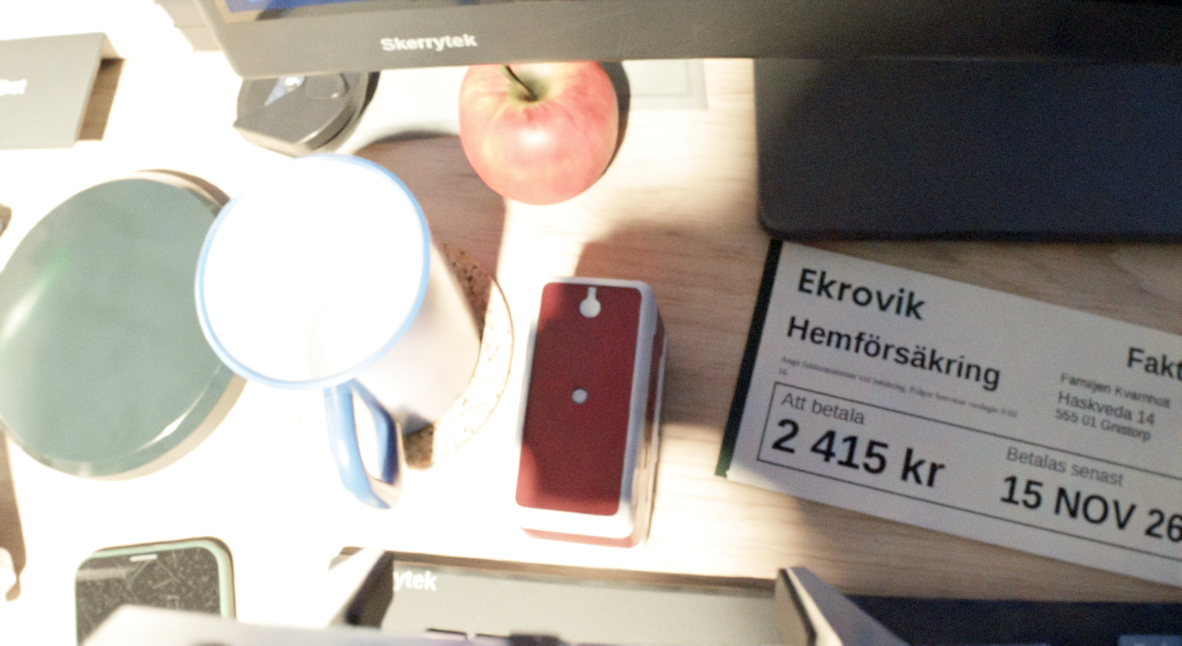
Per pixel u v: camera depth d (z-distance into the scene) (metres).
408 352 0.326
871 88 0.412
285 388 0.314
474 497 0.396
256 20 0.301
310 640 0.108
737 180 0.421
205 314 0.325
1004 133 0.398
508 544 0.389
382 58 0.315
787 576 0.200
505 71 0.374
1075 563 0.357
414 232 0.370
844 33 0.291
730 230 0.415
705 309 0.406
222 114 0.465
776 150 0.409
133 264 0.422
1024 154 0.394
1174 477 0.360
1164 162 0.385
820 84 0.415
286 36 0.308
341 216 0.375
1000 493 0.369
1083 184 0.387
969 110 0.403
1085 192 0.386
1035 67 0.405
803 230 0.398
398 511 0.398
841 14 0.285
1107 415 0.371
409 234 0.379
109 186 0.438
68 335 0.416
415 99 0.452
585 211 0.426
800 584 0.192
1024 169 0.393
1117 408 0.371
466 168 0.439
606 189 0.427
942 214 0.392
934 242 0.402
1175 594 0.348
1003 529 0.364
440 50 0.311
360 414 0.352
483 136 0.382
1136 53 0.283
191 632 0.108
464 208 0.433
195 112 0.468
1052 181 0.390
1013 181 0.392
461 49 0.310
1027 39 0.285
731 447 0.387
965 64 0.410
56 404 0.408
